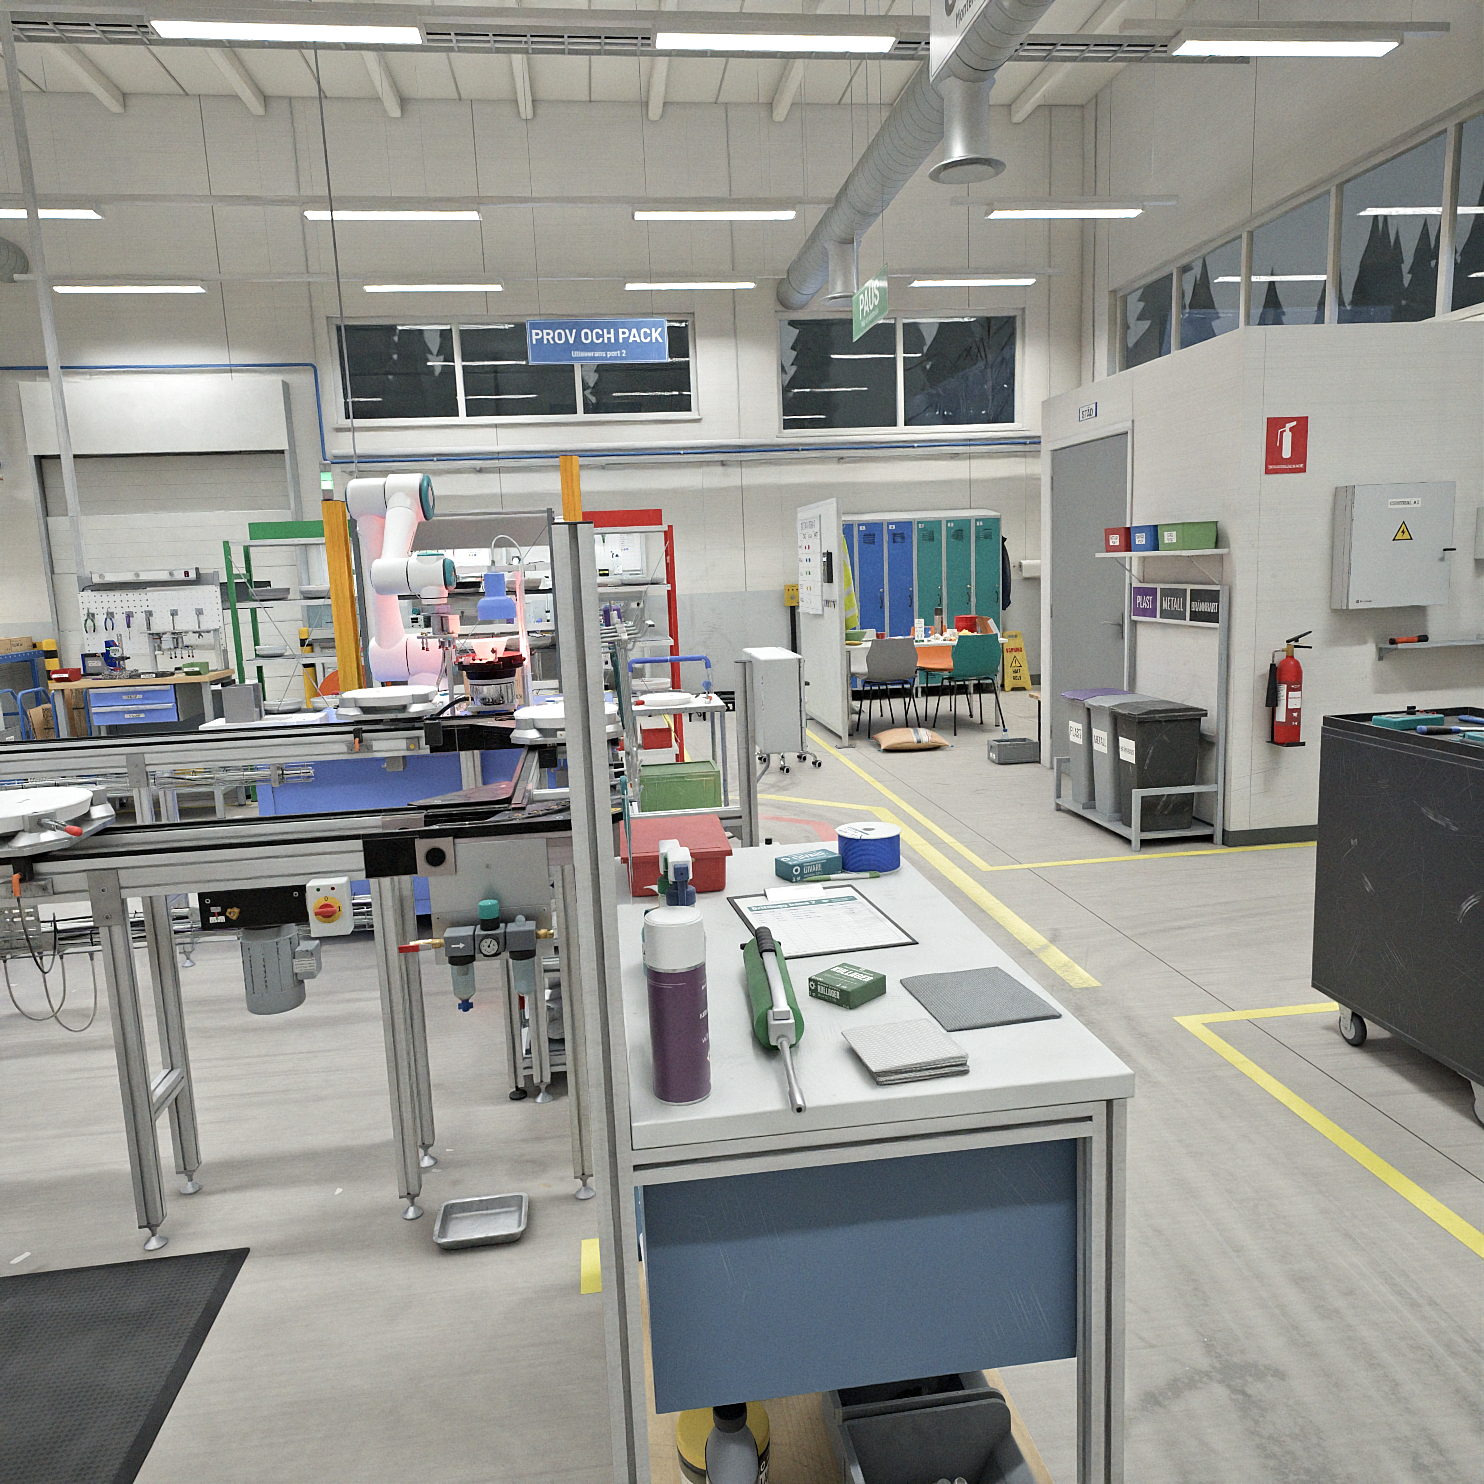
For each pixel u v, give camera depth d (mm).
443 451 10868
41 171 10099
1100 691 6052
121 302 10339
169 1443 1937
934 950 1647
